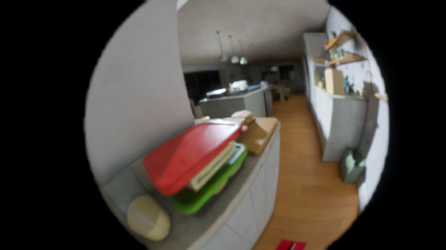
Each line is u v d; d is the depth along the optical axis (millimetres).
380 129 270
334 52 1007
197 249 77
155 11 102
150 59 163
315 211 574
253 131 371
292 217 629
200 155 136
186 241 80
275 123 410
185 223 116
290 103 4205
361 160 555
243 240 234
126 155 135
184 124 274
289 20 1230
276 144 405
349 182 605
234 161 194
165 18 145
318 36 1265
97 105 66
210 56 3450
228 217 152
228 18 1226
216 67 5045
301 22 1194
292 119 2662
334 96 789
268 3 779
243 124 373
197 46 2213
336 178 777
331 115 889
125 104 133
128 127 143
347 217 263
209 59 3827
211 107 2082
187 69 3673
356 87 714
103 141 83
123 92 124
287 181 1061
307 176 1018
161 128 217
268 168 333
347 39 466
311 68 1888
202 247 86
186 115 278
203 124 265
